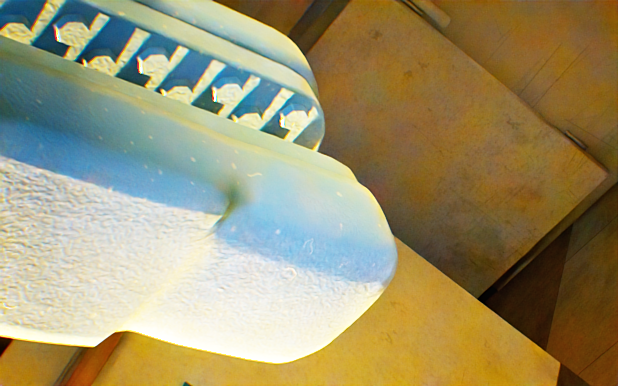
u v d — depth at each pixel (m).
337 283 0.126
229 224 0.114
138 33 0.121
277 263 0.120
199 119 0.116
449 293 2.787
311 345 0.132
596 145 3.720
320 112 0.138
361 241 0.124
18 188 0.099
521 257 3.949
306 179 0.121
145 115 0.108
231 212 0.113
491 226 3.822
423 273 2.772
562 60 3.605
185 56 0.125
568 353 3.251
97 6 0.117
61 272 0.107
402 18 3.540
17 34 0.115
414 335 2.632
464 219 3.824
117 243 0.107
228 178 0.113
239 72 0.129
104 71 0.121
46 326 0.112
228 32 0.130
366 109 3.692
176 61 0.125
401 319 2.636
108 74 0.122
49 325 0.112
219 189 0.110
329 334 0.132
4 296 0.107
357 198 0.126
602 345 3.111
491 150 3.699
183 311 0.120
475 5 3.563
